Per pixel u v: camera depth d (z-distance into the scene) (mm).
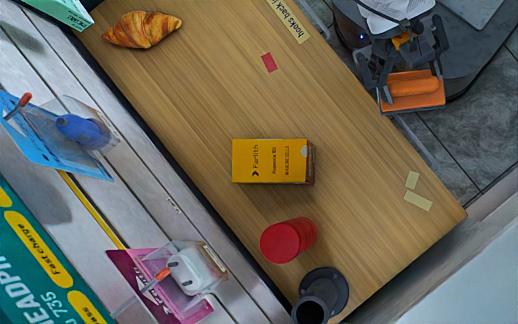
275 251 623
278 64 843
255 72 842
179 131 839
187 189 793
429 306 689
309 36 844
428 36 1108
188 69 843
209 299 586
